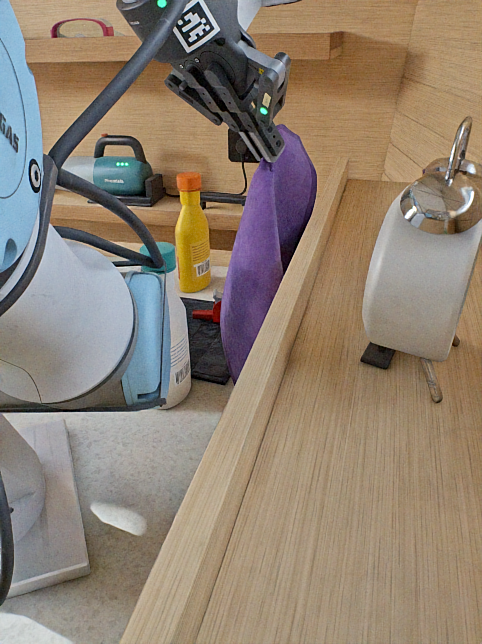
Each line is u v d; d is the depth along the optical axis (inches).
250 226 19.38
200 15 13.87
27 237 5.37
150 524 16.83
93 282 10.54
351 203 25.85
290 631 7.82
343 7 44.37
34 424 21.13
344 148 49.86
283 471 10.67
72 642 13.54
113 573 15.31
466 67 32.89
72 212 49.44
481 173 11.65
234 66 15.21
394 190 27.70
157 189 51.47
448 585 8.40
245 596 8.33
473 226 10.71
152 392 12.98
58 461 18.56
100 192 8.65
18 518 15.47
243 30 14.80
